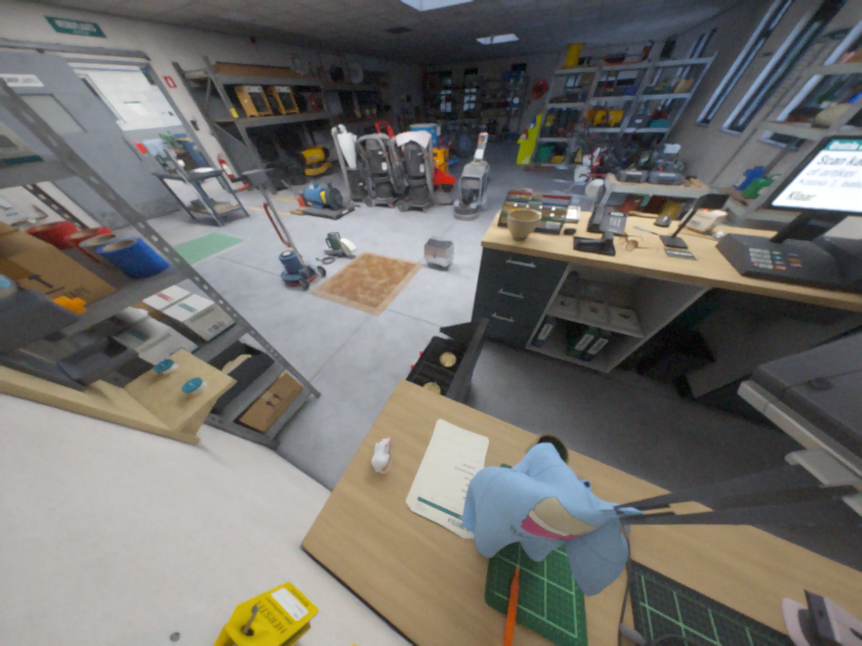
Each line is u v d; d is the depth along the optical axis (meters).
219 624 0.221
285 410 1.437
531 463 0.313
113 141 3.858
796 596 0.378
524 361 1.771
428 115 11.822
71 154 0.529
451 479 0.510
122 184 4.067
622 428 1.395
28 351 0.553
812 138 2.015
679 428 1.383
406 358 1.835
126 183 4.103
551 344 1.736
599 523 0.166
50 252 0.572
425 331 2.040
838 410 0.102
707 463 1.250
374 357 1.854
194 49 4.396
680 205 2.322
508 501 0.278
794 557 0.409
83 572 0.196
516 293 1.418
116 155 3.925
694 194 2.178
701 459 1.264
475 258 2.926
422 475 0.518
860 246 0.864
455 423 0.600
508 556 0.422
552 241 1.207
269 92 4.972
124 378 0.714
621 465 1.258
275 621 0.207
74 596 0.178
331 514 0.476
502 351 1.848
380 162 3.873
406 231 3.608
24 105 0.468
